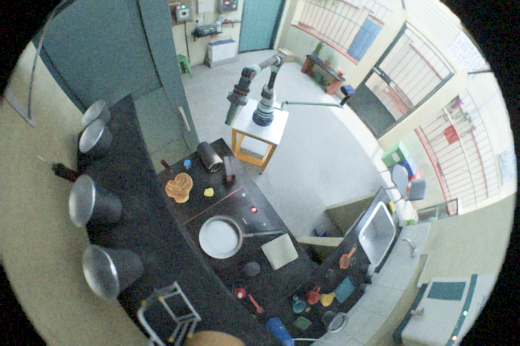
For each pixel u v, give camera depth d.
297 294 0.637
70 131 0.173
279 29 2.336
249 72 0.467
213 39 1.973
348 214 1.378
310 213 1.688
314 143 2.024
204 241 0.590
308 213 1.685
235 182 0.790
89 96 0.241
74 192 0.113
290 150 1.921
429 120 1.747
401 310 0.309
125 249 0.167
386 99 2.631
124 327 0.096
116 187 0.195
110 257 0.105
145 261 0.169
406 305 0.308
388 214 0.870
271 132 1.131
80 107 0.238
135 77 0.331
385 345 0.193
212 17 1.496
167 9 0.183
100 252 0.116
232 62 2.471
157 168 0.874
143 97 0.422
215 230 0.638
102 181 0.192
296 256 0.694
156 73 0.381
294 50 2.605
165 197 0.211
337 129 2.214
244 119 1.138
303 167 1.868
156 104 0.495
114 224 0.175
